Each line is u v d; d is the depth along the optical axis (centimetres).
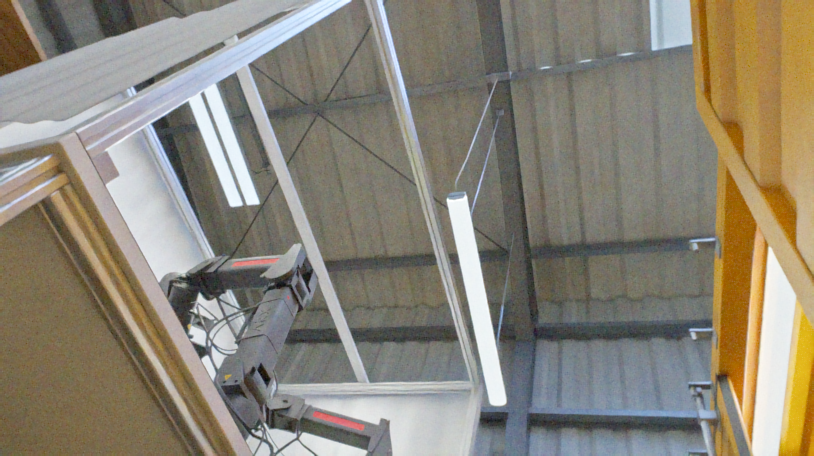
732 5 145.8
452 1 505.2
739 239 221.0
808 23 87.4
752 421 280.9
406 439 197.0
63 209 55.8
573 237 558.1
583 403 469.6
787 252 113.6
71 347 71.5
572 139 523.5
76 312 67.6
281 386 232.4
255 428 76.2
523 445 422.6
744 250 222.7
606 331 525.9
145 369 65.8
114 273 60.9
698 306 534.8
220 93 463.1
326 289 201.3
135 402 74.2
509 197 501.9
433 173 571.7
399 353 576.2
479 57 517.9
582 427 449.8
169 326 65.9
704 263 530.4
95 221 59.2
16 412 82.9
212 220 668.5
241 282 120.9
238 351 91.6
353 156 589.5
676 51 453.7
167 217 193.1
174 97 70.9
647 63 483.4
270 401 137.0
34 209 56.1
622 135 507.7
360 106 564.0
